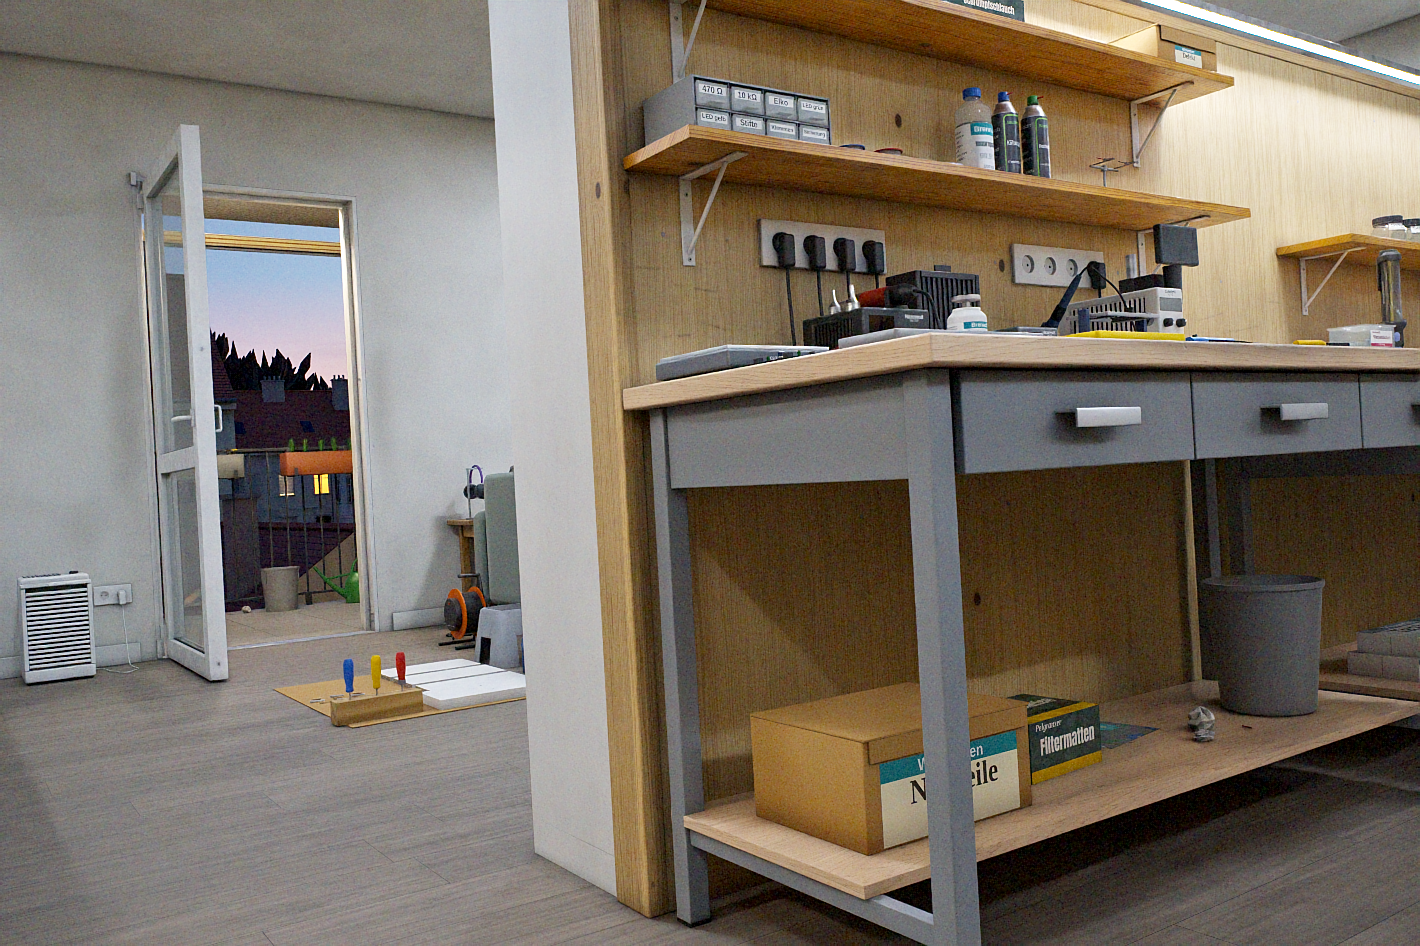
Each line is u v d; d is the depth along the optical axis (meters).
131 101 5.364
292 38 5.110
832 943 1.731
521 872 2.126
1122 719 2.311
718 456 1.712
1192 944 1.658
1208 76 2.524
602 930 1.831
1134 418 1.495
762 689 2.013
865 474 1.446
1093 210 2.401
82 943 1.897
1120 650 2.571
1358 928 1.681
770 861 1.635
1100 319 1.940
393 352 6.023
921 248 2.266
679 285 1.944
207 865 2.269
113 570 5.256
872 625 2.161
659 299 1.921
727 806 1.858
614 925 1.848
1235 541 2.735
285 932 1.896
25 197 5.110
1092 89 2.553
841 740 1.618
